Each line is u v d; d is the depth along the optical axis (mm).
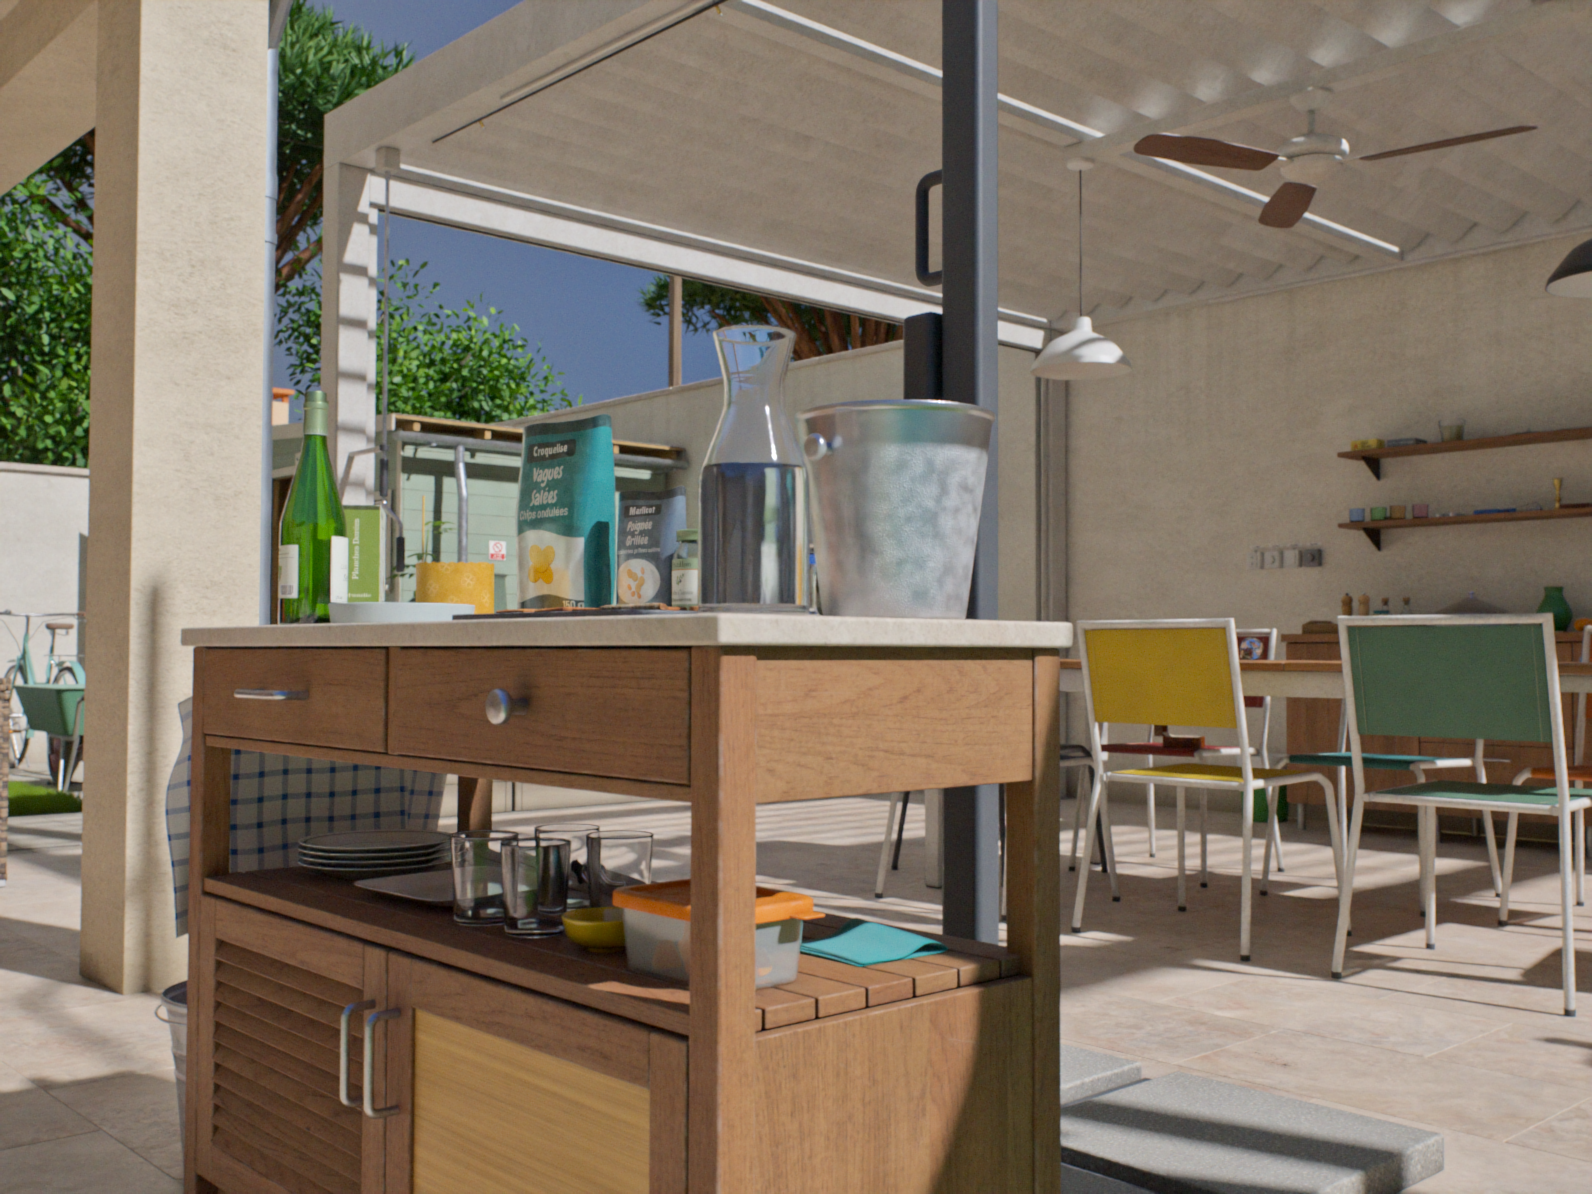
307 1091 1759
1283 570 7257
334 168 5419
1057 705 1510
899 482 1431
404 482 9356
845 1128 1306
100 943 3519
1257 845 6149
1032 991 1481
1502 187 5821
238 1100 1900
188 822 2054
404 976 1584
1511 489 6483
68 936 4104
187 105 3546
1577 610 6274
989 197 2327
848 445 1441
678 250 6432
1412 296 6825
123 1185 2194
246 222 3635
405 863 1961
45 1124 2475
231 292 3606
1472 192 6007
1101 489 8046
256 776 2124
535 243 6003
